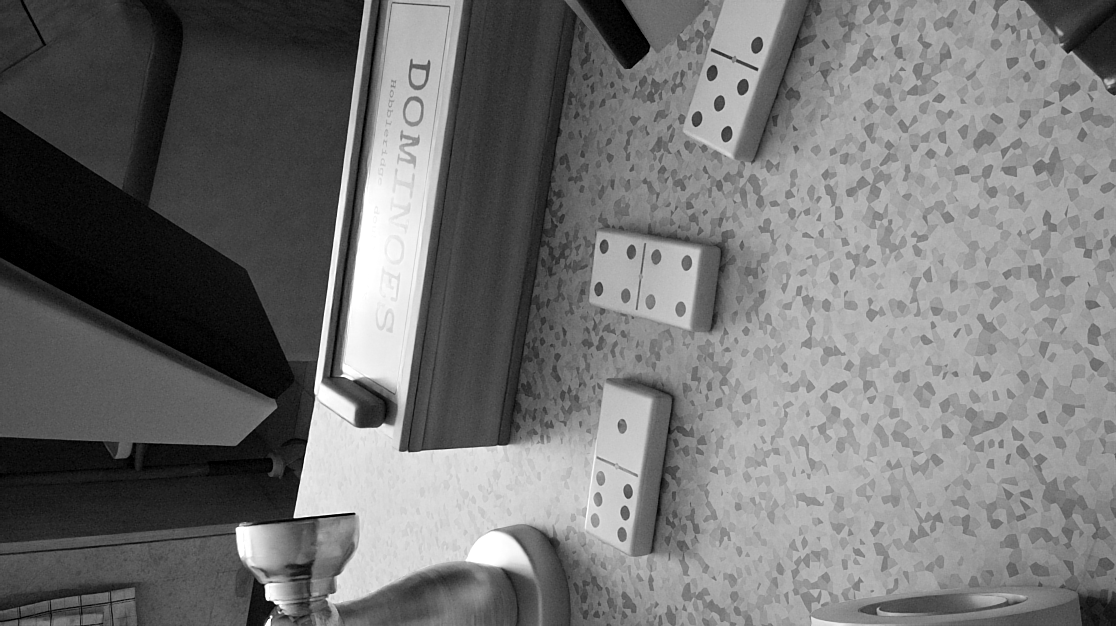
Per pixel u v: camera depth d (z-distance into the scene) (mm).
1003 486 250
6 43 1055
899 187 273
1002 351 251
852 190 284
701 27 327
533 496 384
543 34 365
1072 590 236
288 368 69
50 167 60
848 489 282
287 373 68
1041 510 242
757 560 305
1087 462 234
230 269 72
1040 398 243
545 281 382
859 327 281
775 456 301
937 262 264
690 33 331
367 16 392
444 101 351
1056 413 240
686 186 330
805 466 293
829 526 287
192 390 64
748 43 301
